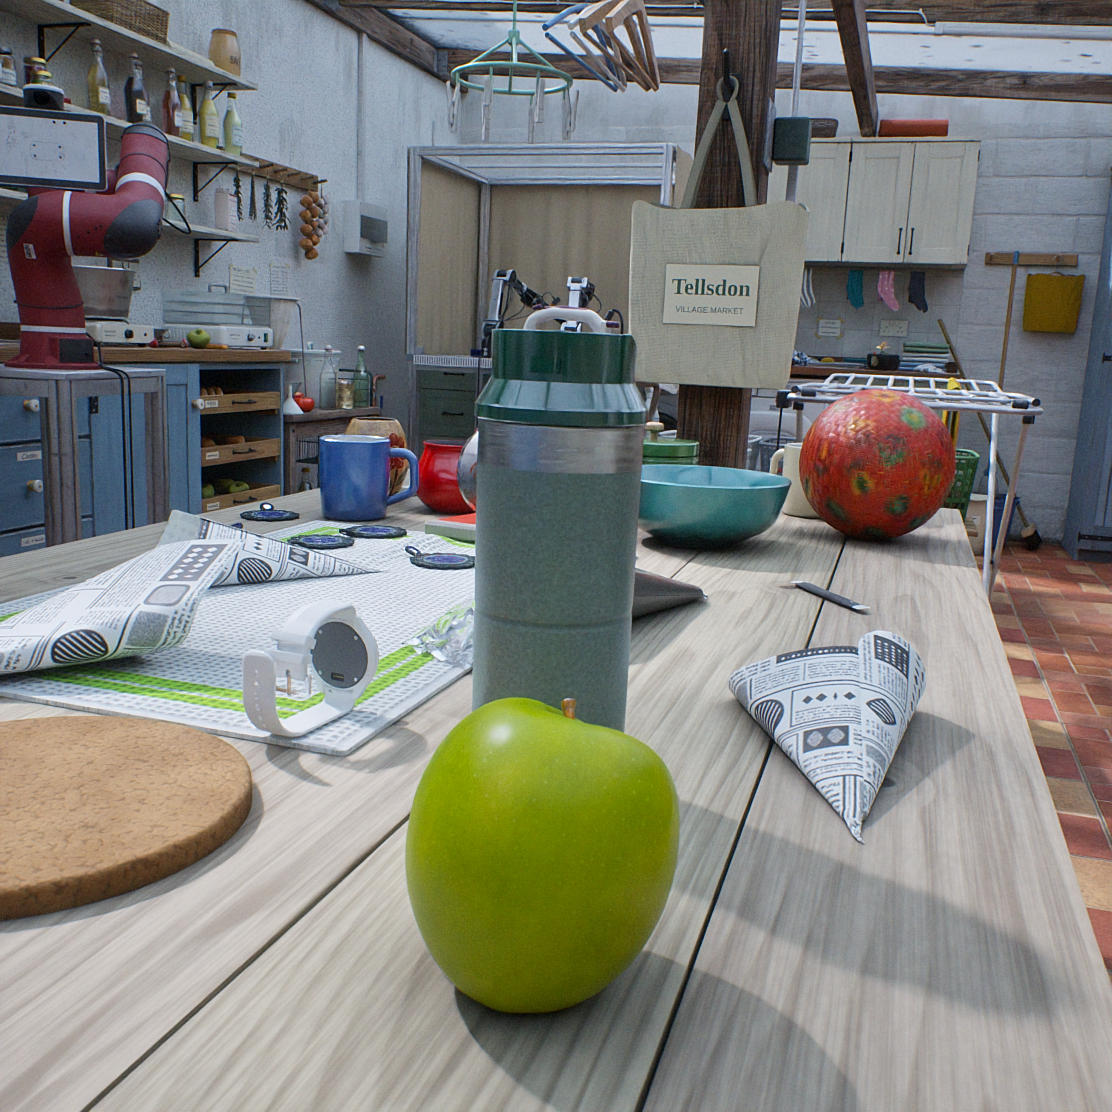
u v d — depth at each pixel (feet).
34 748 1.710
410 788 1.723
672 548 3.896
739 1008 1.185
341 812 1.625
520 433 1.539
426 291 18.008
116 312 11.082
